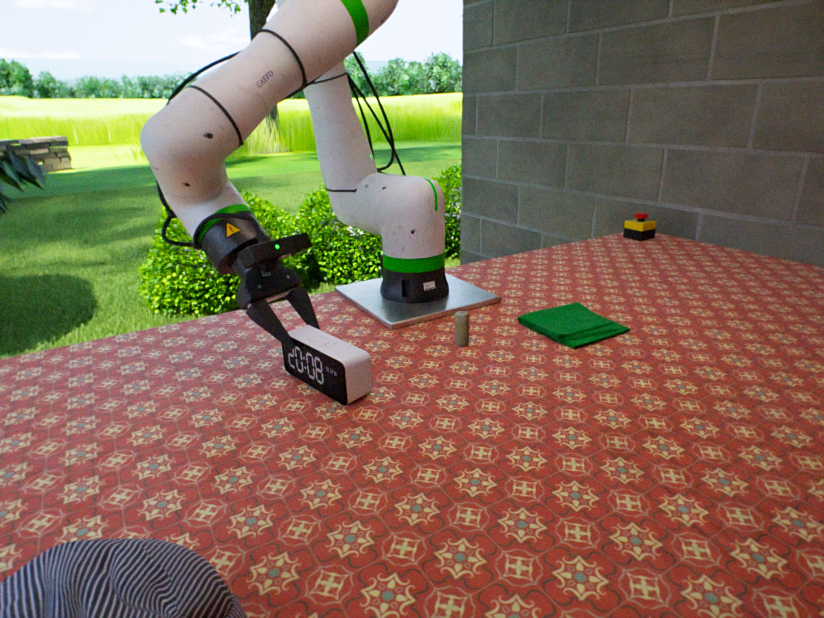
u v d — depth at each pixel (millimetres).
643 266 1357
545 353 890
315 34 783
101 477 607
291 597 451
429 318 1039
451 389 784
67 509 557
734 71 1469
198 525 533
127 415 733
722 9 1459
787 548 485
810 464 598
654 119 1709
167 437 681
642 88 1720
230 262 819
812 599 432
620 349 898
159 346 953
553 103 2046
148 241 5459
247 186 9491
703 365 835
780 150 1418
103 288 3988
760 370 814
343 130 1089
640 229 1598
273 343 955
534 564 478
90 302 3692
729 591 444
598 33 1811
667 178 1717
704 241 1656
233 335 993
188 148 693
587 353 887
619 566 473
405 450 646
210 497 572
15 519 543
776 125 1410
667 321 1009
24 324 3331
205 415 730
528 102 2157
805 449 624
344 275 4313
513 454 633
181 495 576
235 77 730
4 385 823
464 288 1181
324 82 1038
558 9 1928
